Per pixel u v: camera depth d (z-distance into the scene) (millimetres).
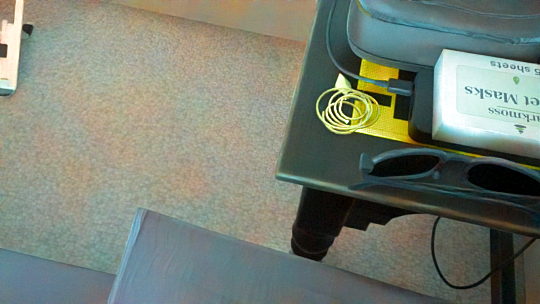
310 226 530
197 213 1040
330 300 371
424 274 994
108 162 1096
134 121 1156
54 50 1259
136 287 368
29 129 1132
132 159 1102
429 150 352
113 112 1167
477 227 1053
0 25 1294
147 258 383
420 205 381
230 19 1307
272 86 1230
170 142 1130
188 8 1310
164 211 1040
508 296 911
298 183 393
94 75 1223
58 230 1009
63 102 1176
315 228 531
